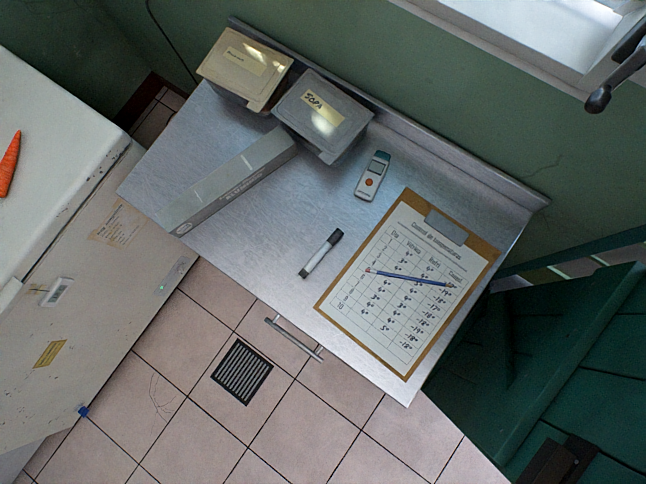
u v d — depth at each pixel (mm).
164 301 1633
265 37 832
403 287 761
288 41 810
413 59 621
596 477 447
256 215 823
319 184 822
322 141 752
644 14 379
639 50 358
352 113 756
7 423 1188
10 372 1063
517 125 605
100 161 897
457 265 759
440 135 764
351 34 662
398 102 755
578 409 555
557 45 484
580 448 484
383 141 826
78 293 1115
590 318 646
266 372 1598
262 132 857
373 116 755
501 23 497
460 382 1030
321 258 781
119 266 1210
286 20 747
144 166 870
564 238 813
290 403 1569
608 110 481
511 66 514
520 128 607
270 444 1547
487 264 755
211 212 817
